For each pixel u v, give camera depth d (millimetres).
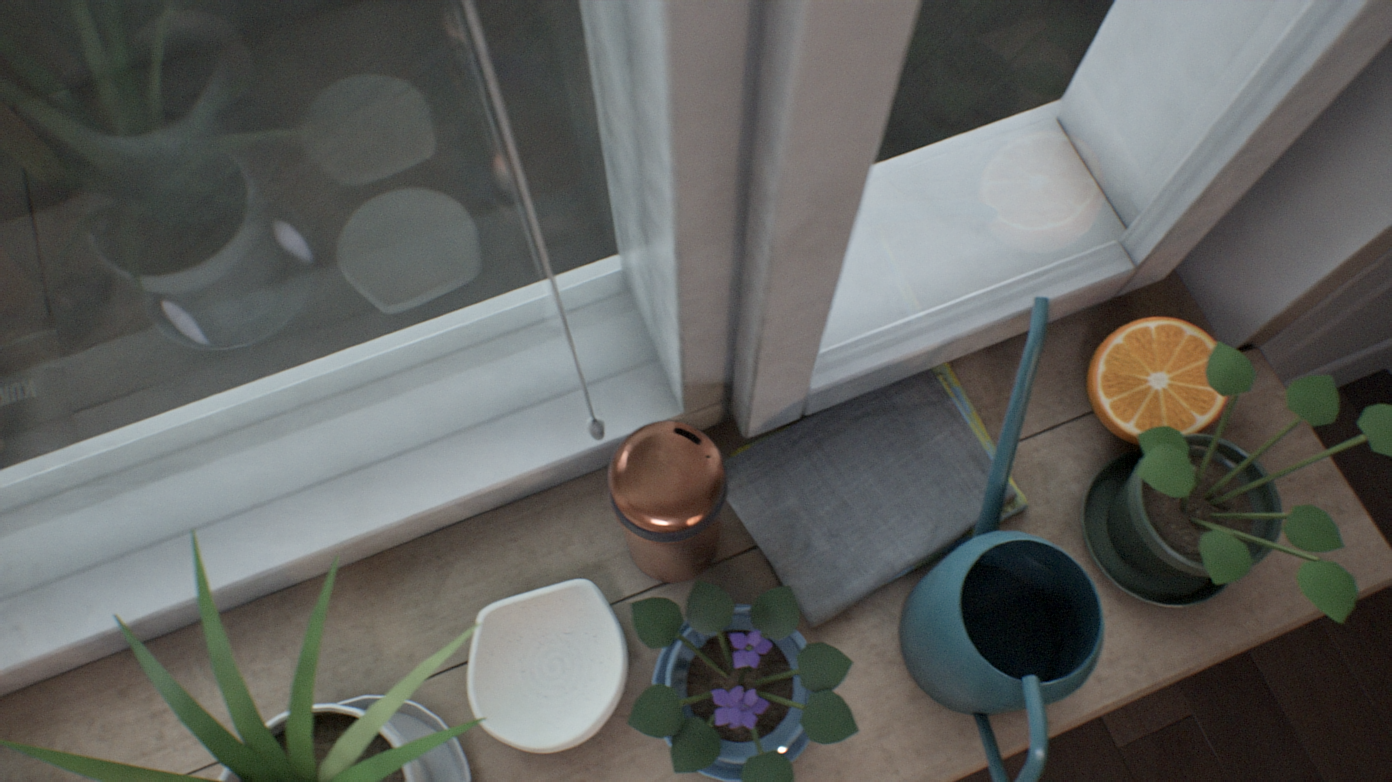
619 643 675
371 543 707
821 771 677
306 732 514
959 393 773
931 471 741
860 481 738
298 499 698
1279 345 980
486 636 681
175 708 497
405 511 695
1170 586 719
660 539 576
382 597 719
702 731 601
